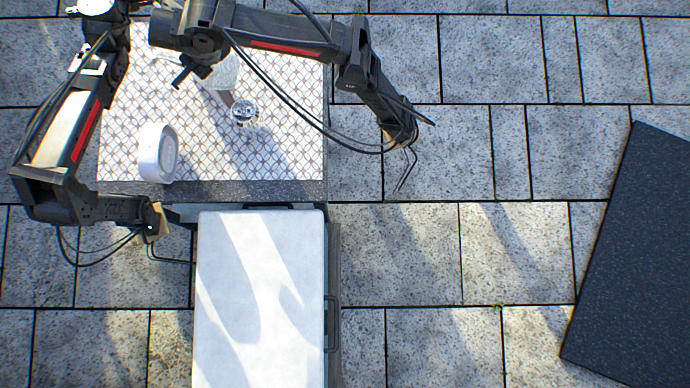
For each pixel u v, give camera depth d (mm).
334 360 1496
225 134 1214
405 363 1842
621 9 2118
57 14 2092
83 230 1914
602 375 1842
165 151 1111
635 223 1924
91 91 817
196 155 1204
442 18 2097
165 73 1241
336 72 852
